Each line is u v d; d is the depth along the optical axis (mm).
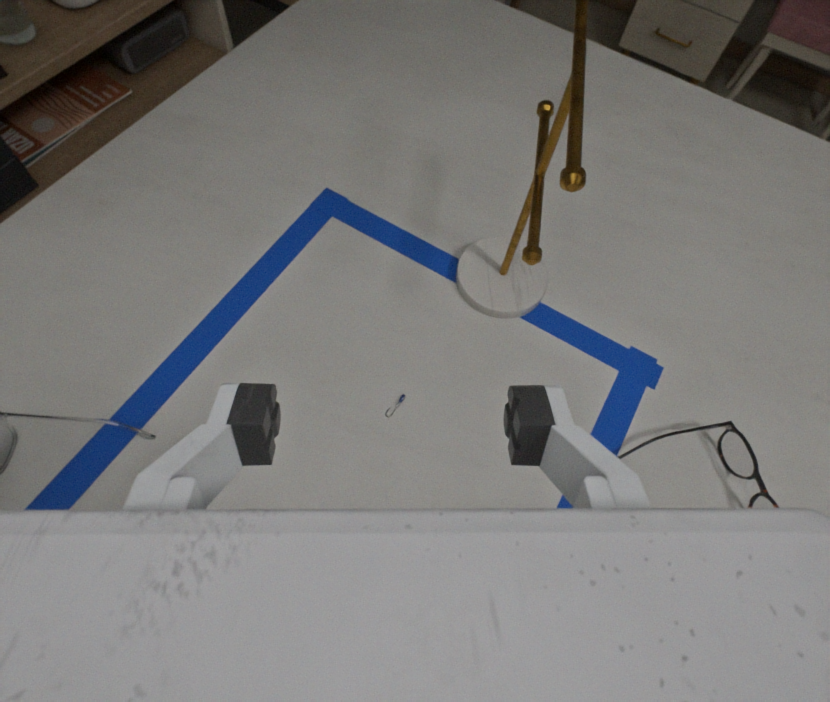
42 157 1070
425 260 713
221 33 1216
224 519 111
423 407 617
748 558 108
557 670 91
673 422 632
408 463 586
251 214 728
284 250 704
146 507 120
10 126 1088
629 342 678
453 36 941
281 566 103
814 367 682
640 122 873
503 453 599
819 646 96
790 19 1768
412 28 943
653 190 804
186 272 678
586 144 840
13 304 639
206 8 1182
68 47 919
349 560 105
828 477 615
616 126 864
